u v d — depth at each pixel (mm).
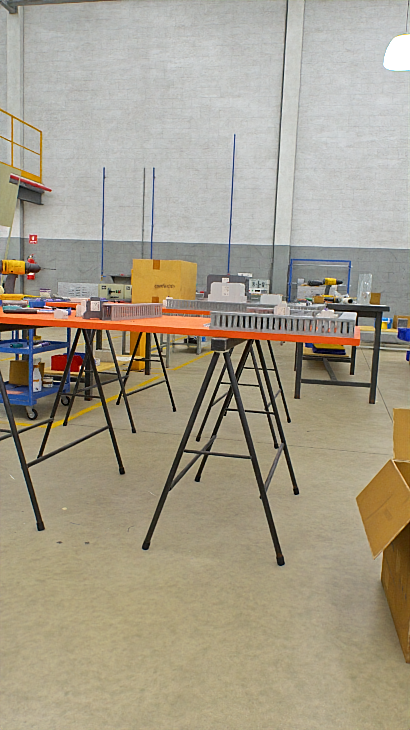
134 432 3815
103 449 3420
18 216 13338
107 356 5672
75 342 3000
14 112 13055
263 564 2075
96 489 2754
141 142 12704
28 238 13514
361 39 11559
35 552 2090
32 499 2265
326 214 12099
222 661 1526
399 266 11931
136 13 12390
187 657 1536
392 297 12033
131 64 12543
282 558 2069
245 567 2047
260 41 11950
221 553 2147
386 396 5637
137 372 6471
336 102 11795
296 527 2413
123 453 3358
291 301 12188
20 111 13055
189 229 12722
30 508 2490
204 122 12378
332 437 3944
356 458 3465
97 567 2000
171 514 2492
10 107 13059
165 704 1360
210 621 1706
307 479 3037
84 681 1426
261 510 2583
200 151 12469
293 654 1569
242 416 2034
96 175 13000
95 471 3016
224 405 2845
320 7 11641
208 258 12714
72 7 12653
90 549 2133
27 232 13501
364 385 5212
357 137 11795
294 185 12159
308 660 1546
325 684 1454
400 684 1466
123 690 1401
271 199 12289
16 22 12794
